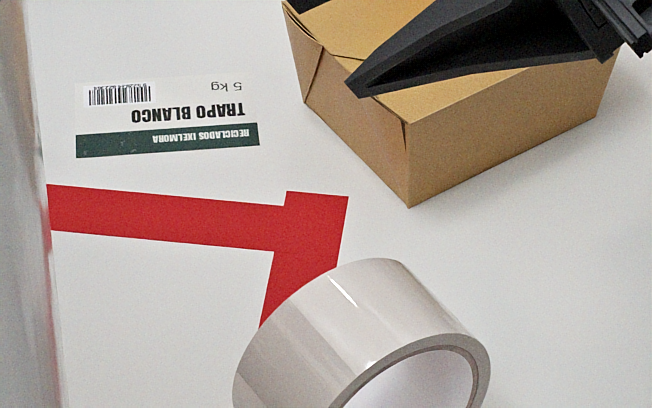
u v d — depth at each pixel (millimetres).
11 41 490
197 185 930
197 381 844
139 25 1014
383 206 919
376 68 643
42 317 563
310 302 753
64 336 863
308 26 913
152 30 1011
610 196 924
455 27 631
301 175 935
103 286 884
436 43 647
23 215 524
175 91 977
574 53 646
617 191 926
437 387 803
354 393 736
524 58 647
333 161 941
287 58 995
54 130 958
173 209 918
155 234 907
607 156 943
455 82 884
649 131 955
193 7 1024
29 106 522
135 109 968
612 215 915
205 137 953
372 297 753
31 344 553
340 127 944
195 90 977
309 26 913
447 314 763
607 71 937
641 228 909
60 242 904
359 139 929
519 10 647
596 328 865
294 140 952
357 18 917
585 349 856
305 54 925
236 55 997
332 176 934
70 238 905
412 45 636
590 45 632
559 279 886
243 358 763
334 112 940
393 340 737
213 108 968
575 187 928
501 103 899
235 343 860
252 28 1012
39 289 555
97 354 855
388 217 914
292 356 746
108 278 888
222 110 967
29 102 522
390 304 751
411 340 737
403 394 814
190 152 946
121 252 899
